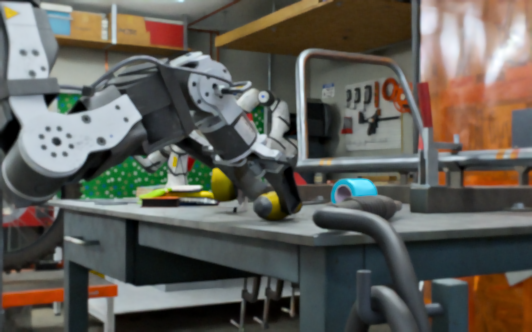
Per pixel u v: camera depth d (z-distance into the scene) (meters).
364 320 0.556
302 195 1.586
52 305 4.917
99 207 1.250
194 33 6.136
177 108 0.698
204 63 0.736
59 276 3.129
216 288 4.432
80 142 0.603
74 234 1.495
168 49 5.655
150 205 1.242
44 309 4.914
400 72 1.708
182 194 1.317
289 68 6.645
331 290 0.676
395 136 5.606
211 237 0.906
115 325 4.374
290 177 0.810
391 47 5.696
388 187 1.494
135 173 5.024
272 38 5.281
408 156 1.164
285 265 0.740
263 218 0.833
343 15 4.543
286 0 5.271
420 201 1.030
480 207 1.076
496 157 0.993
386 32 5.065
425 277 0.740
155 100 0.679
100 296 2.836
